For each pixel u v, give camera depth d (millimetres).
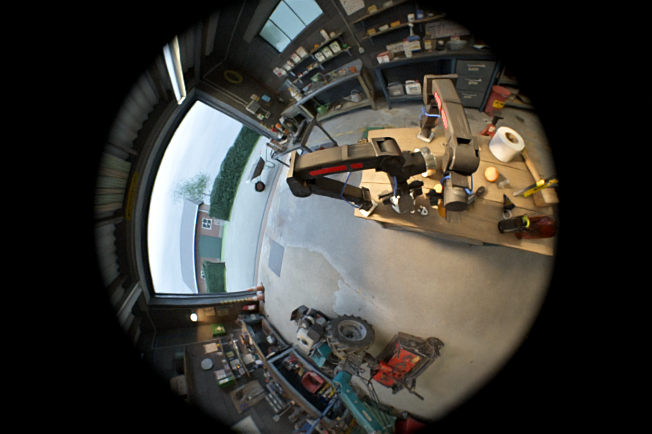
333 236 1580
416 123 672
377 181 567
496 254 334
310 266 1700
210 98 834
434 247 842
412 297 836
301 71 1202
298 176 272
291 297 1808
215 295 1704
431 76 80
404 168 235
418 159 208
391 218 494
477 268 463
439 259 778
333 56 761
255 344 1136
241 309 2039
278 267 2166
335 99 1930
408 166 222
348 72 1000
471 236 244
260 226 2992
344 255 1428
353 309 1169
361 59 802
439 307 610
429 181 404
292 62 915
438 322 543
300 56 845
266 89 1596
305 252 1813
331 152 235
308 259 1750
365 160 217
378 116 1493
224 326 1428
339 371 469
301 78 1388
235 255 4498
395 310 891
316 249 1700
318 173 265
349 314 1174
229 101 1136
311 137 2466
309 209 1948
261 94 1578
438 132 366
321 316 1210
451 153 123
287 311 1803
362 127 1651
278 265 2176
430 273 801
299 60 860
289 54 777
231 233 5713
